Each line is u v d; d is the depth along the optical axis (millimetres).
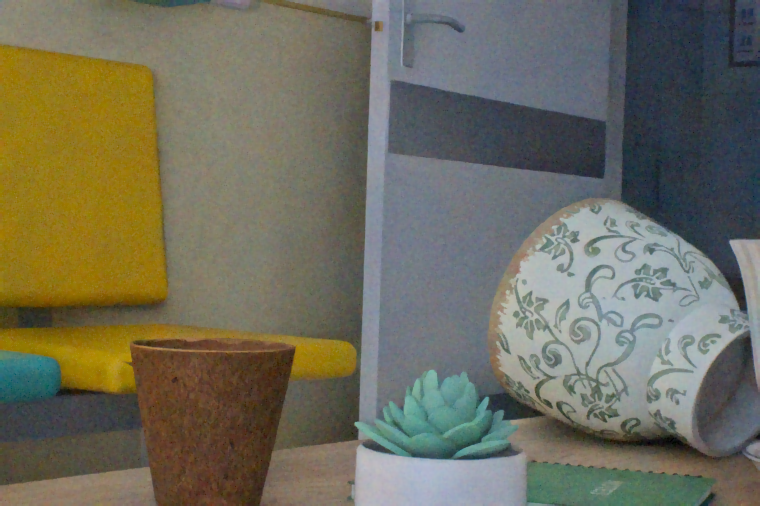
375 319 2677
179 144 2573
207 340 897
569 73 3271
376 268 2677
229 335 2161
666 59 5752
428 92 2785
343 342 2114
